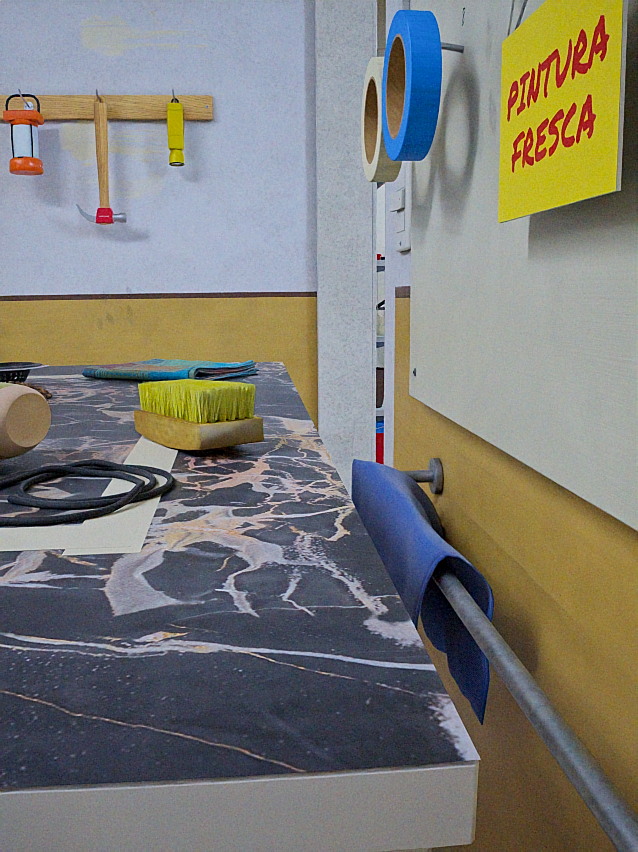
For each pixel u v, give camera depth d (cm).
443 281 67.2
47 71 184.2
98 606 29.9
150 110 186.9
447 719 21.7
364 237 196.7
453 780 19.7
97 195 190.9
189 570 33.8
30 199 189.3
